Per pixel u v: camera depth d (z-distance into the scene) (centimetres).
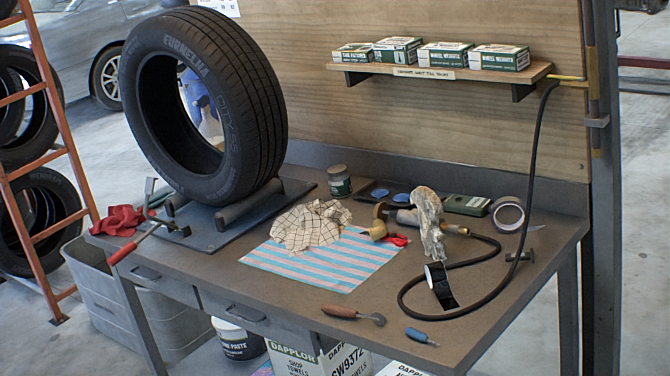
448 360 155.2
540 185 202.1
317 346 192.0
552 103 189.4
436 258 191.0
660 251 326.8
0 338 362.0
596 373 210.8
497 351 288.1
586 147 188.5
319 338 191.6
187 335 308.5
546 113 191.9
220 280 202.9
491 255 187.9
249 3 246.7
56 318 365.9
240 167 212.0
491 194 215.0
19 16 326.0
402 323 170.3
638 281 310.0
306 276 196.7
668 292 298.4
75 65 651.6
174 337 305.0
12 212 339.1
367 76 223.7
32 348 348.7
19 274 381.7
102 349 338.5
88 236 246.4
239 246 218.9
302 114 254.7
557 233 192.7
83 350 340.2
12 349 350.7
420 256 195.5
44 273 357.2
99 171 560.2
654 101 487.4
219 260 213.4
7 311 386.6
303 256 206.6
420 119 221.5
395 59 203.2
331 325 174.7
